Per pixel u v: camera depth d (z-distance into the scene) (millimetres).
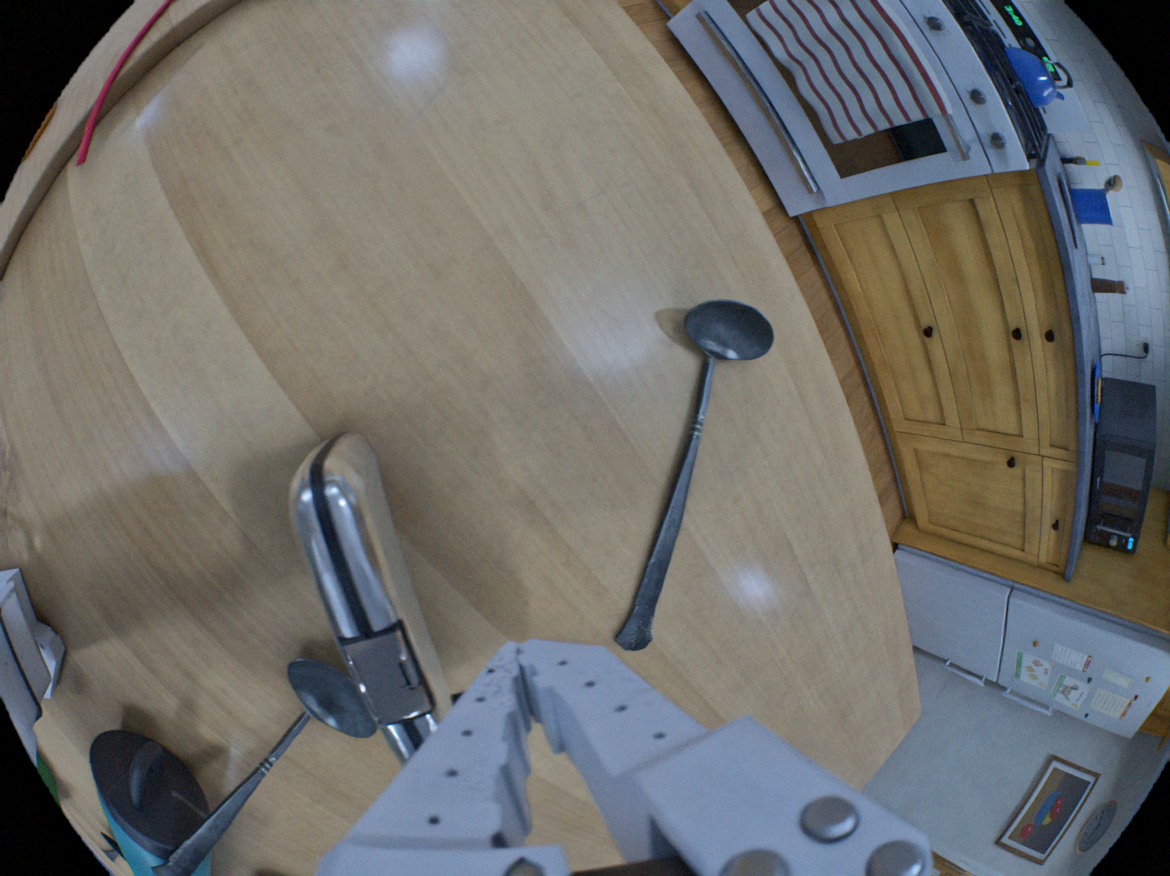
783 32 777
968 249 925
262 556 147
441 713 111
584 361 191
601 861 248
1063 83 469
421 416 168
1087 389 799
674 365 209
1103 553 1038
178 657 131
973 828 1173
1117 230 681
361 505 96
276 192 129
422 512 173
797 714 301
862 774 400
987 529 1452
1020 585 1302
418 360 164
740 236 215
